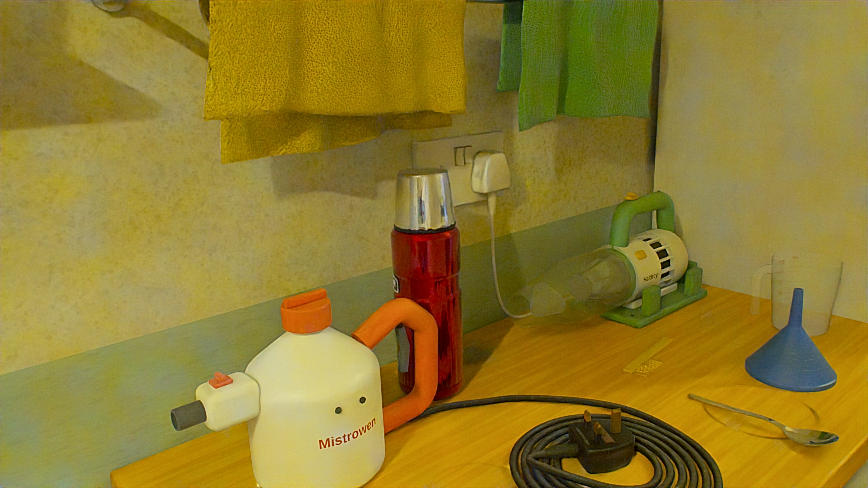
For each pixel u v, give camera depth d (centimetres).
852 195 88.6
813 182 92.0
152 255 61.2
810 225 93.4
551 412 69.2
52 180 54.9
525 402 71.4
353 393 55.1
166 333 63.4
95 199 57.3
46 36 52.8
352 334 62.1
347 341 58.7
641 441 62.4
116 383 61.2
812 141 91.0
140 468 62.2
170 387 64.6
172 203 61.6
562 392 73.2
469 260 88.2
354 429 55.8
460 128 83.0
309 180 70.5
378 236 77.7
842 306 92.3
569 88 84.8
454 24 69.1
